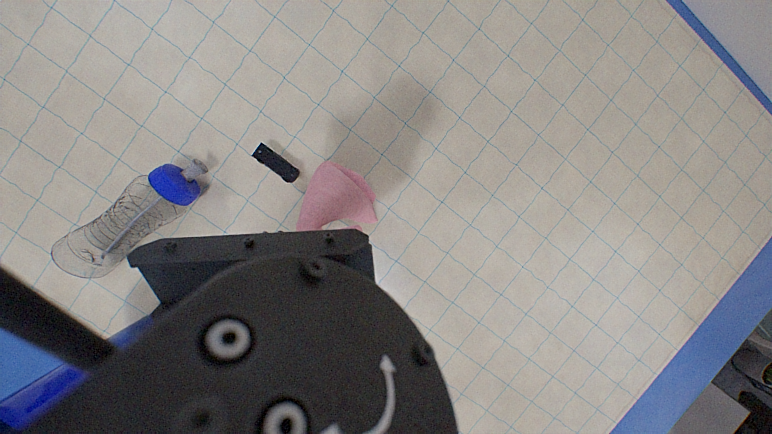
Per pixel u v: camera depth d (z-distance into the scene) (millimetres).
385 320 67
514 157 476
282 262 59
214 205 445
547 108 471
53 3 394
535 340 520
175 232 445
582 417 549
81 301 445
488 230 487
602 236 507
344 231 134
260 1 416
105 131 419
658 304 533
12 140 410
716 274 536
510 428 538
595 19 460
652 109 486
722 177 513
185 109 425
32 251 430
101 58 407
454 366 513
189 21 411
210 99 426
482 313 505
